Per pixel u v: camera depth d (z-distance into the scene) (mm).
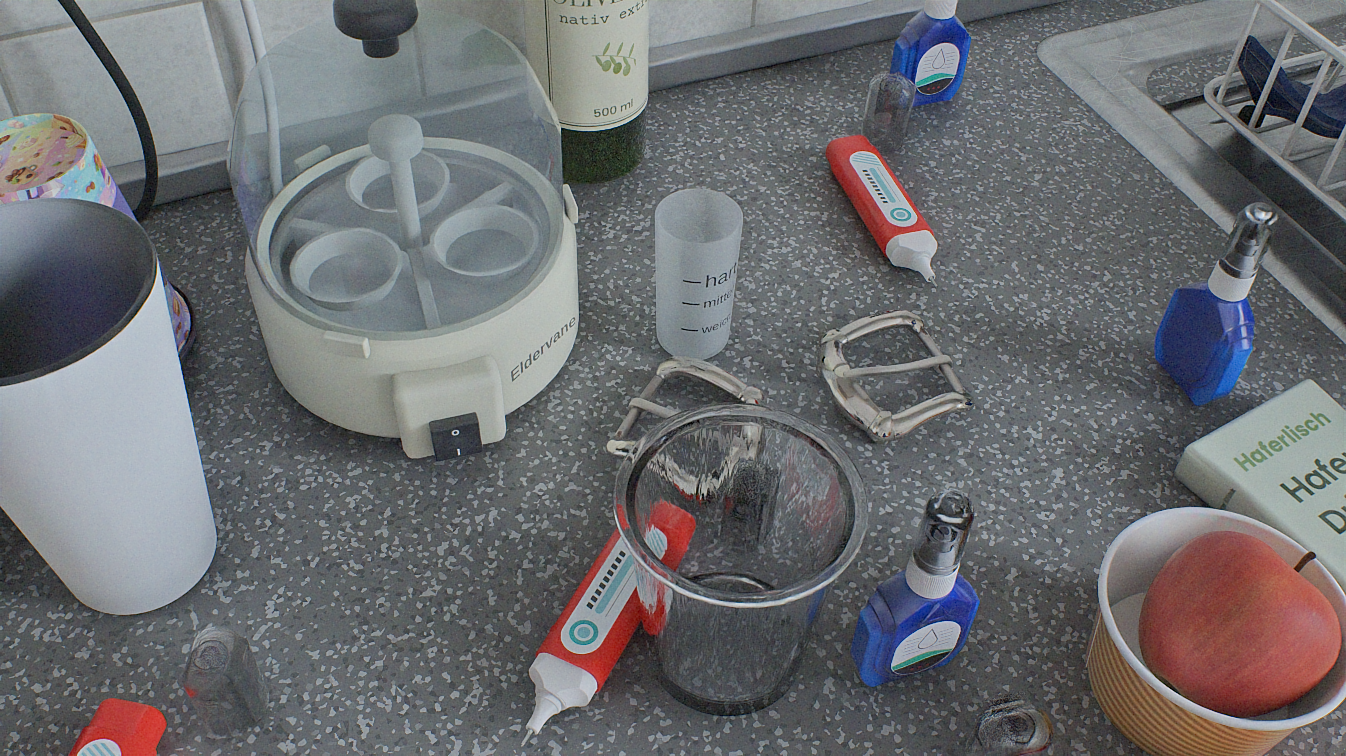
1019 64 768
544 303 532
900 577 444
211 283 617
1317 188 670
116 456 417
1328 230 675
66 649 478
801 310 615
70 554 449
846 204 671
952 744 461
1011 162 701
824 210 668
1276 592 423
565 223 558
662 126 714
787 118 723
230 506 526
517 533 521
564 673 458
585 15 598
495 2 672
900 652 453
